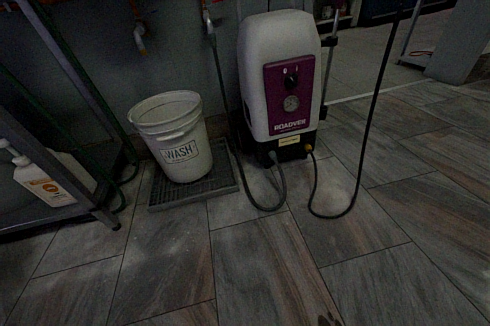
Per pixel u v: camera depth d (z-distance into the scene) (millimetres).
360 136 1146
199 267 722
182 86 1030
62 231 923
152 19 838
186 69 984
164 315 627
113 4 787
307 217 813
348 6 3040
